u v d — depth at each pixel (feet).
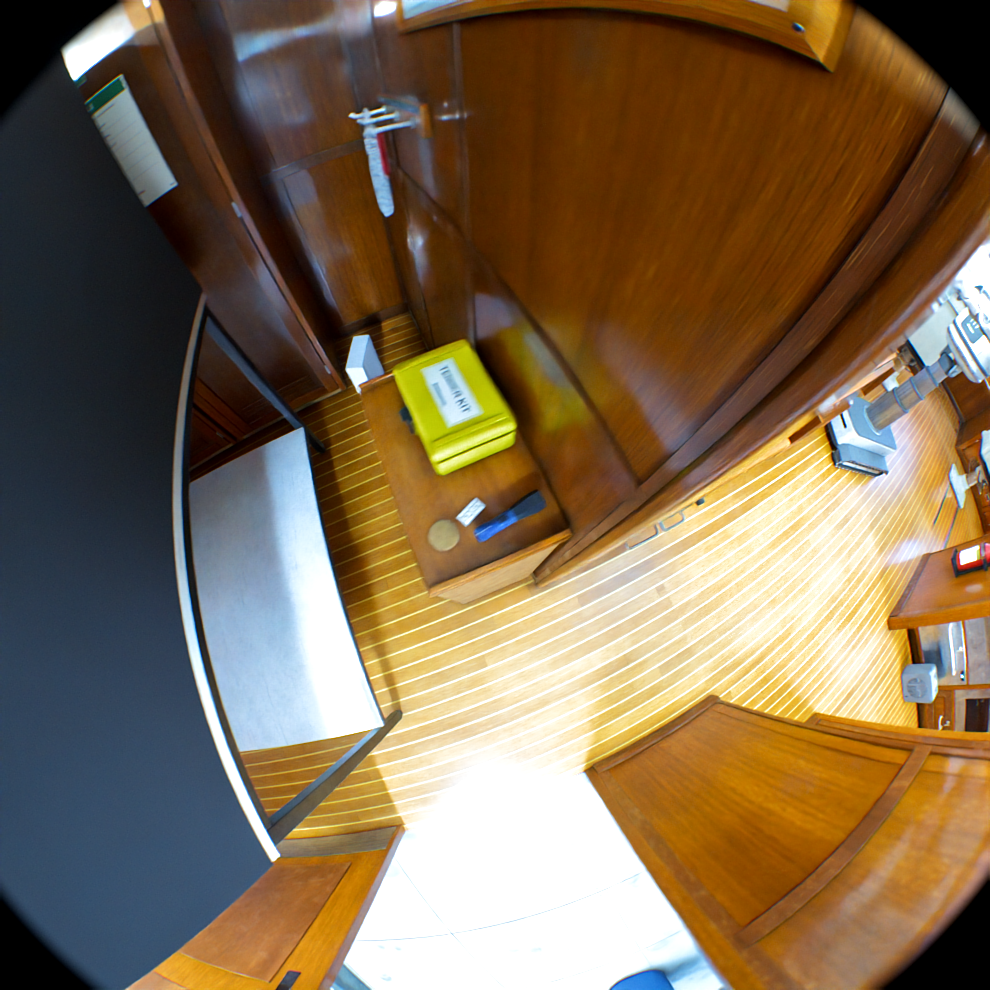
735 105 0.204
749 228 0.359
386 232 3.900
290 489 3.726
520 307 1.369
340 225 3.504
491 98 0.664
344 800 3.269
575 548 2.065
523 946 2.384
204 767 0.884
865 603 3.753
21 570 0.417
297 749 3.469
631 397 0.964
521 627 3.965
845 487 4.406
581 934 2.427
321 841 2.866
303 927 1.203
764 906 0.612
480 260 1.506
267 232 2.417
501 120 0.716
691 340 0.639
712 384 0.640
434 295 2.986
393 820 3.201
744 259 0.407
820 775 1.274
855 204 0.166
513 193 0.949
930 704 2.438
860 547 4.059
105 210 0.677
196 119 0.862
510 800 3.304
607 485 1.366
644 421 0.953
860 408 4.039
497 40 0.418
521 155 0.770
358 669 3.144
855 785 0.934
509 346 1.762
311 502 3.673
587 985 1.858
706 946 0.556
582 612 3.999
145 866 0.327
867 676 3.345
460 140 0.988
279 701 3.013
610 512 1.435
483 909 2.698
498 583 3.180
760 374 0.494
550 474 2.022
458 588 2.205
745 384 0.539
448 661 3.857
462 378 2.038
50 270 0.453
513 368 1.859
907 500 4.287
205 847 0.612
